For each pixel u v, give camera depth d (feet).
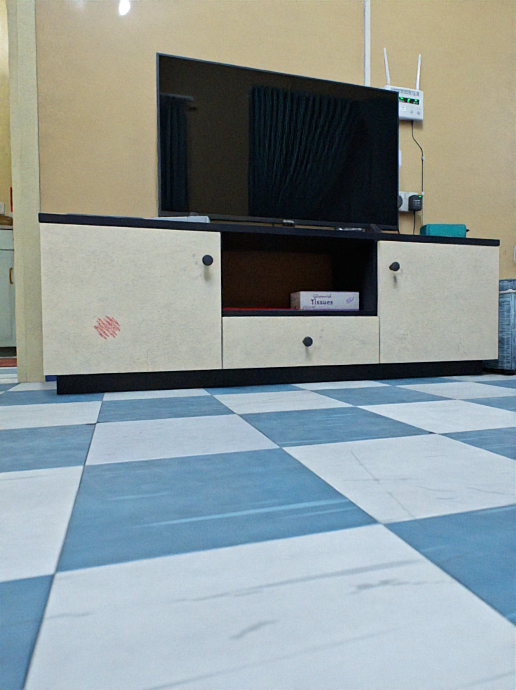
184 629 0.974
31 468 2.102
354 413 3.351
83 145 5.568
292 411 3.450
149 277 4.461
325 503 1.659
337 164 5.816
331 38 6.459
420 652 0.900
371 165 5.956
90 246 4.296
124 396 4.271
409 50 6.826
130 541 1.377
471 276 5.561
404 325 5.311
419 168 6.943
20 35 5.294
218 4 5.984
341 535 1.405
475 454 2.268
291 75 5.602
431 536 1.393
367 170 5.942
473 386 4.758
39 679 0.839
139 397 4.202
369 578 1.165
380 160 5.992
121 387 4.577
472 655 0.891
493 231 7.380
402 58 6.797
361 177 5.920
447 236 5.444
